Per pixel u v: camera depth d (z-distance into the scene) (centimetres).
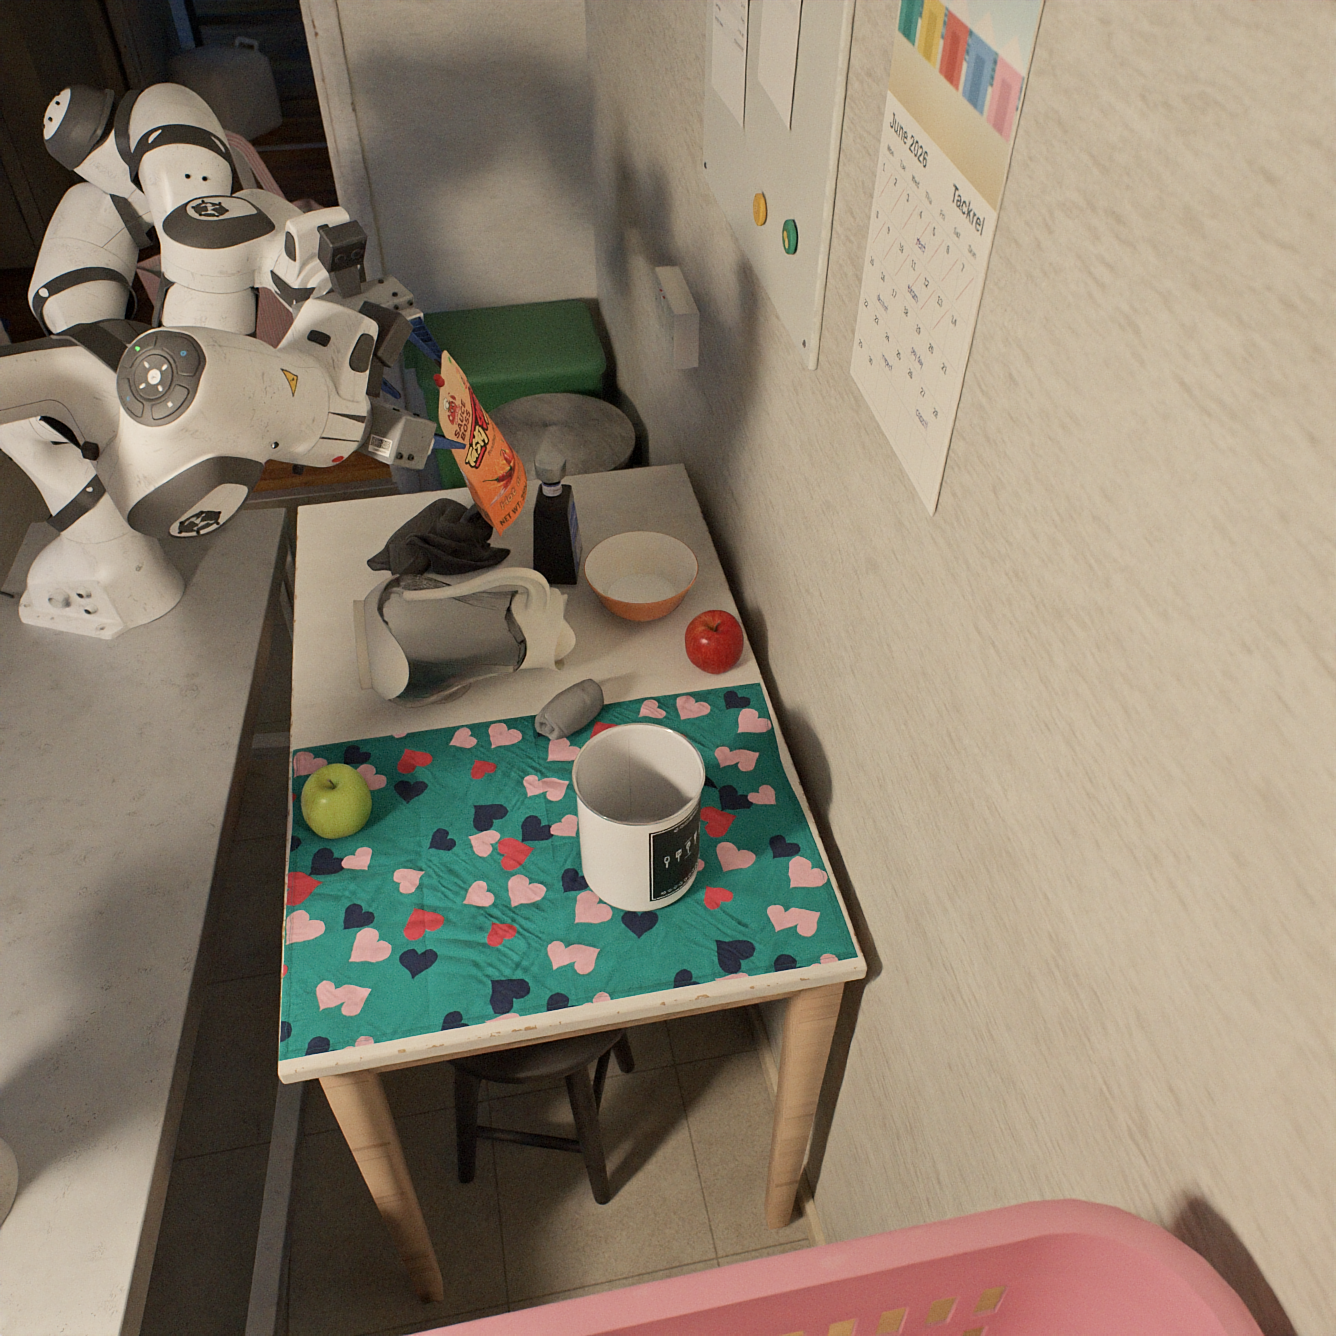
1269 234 51.1
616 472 181.1
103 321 91.5
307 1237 173.4
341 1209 176.2
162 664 164.7
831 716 128.5
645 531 159.8
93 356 90.2
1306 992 55.6
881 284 95.8
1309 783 53.3
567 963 120.3
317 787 128.0
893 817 112.2
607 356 272.0
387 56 232.9
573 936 122.6
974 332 80.7
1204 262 55.6
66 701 159.5
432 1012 116.4
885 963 121.3
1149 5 57.2
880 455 102.2
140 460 86.8
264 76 456.3
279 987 202.2
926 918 106.9
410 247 259.6
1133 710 67.1
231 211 125.2
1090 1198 81.5
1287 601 53.1
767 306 131.5
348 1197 177.4
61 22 383.2
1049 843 80.1
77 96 145.3
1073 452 69.8
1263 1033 59.3
